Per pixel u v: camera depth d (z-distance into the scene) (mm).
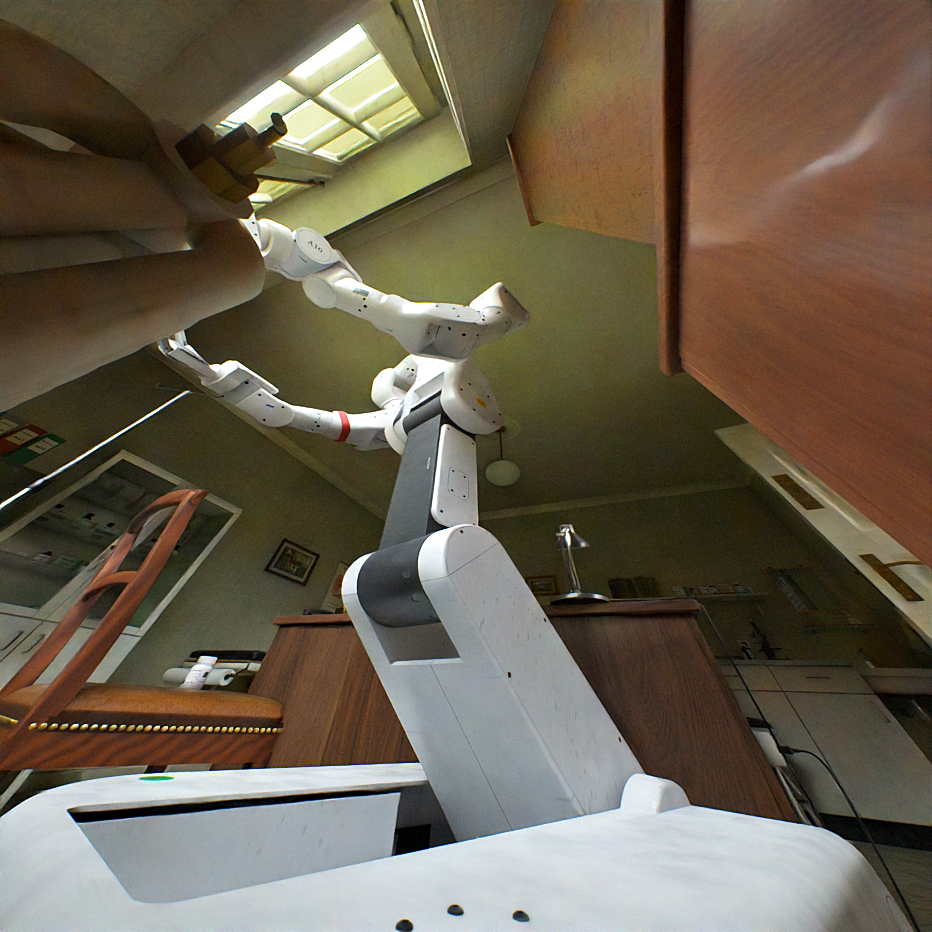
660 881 173
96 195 137
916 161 115
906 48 108
